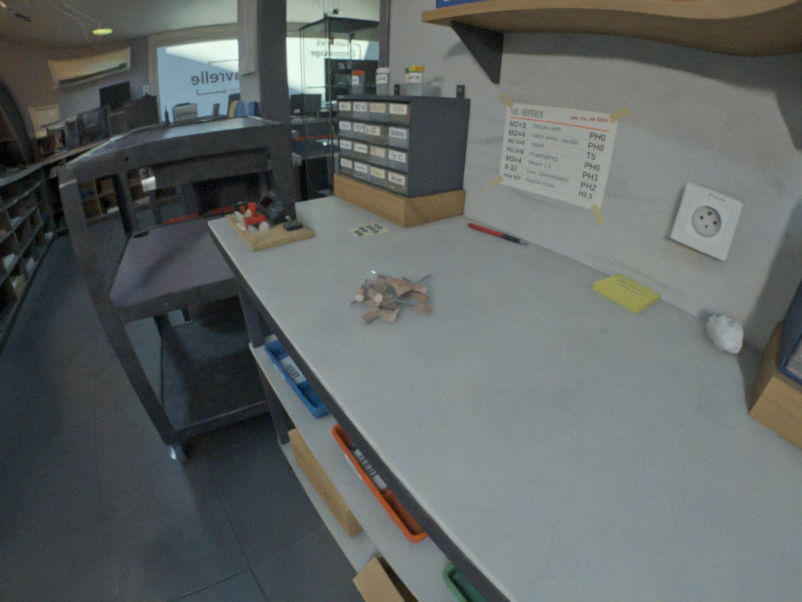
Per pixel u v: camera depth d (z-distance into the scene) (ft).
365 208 2.544
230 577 2.725
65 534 2.575
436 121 2.059
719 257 1.218
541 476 0.819
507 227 2.263
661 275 1.567
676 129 1.287
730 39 0.796
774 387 0.832
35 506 2.734
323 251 1.916
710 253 1.247
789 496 0.652
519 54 1.766
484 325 1.366
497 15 1.362
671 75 1.200
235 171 2.749
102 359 5.134
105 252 8.943
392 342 1.263
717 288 1.352
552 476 0.818
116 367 5.011
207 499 3.402
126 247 3.696
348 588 2.779
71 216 2.043
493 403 1.028
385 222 2.334
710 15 0.692
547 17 1.261
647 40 1.209
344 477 1.930
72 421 3.942
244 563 2.871
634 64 1.315
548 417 0.981
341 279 1.650
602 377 1.122
